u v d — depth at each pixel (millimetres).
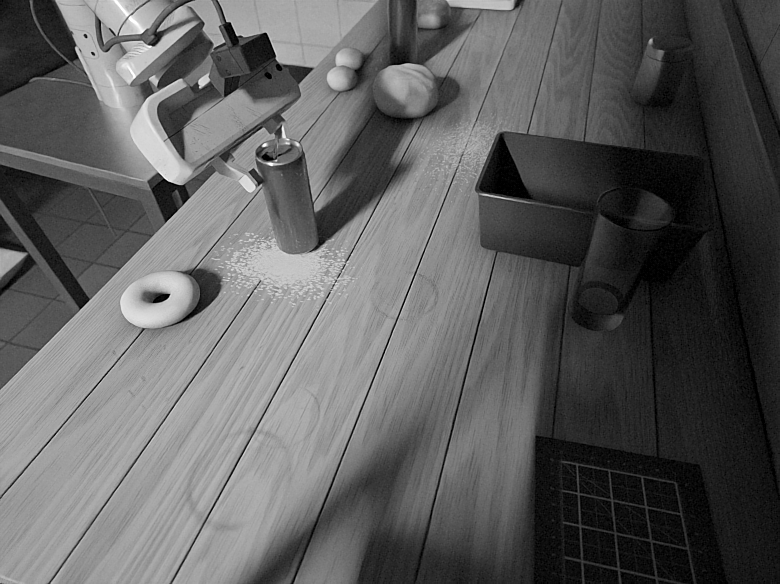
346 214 691
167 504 428
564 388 494
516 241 606
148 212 872
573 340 534
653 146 784
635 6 1185
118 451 463
